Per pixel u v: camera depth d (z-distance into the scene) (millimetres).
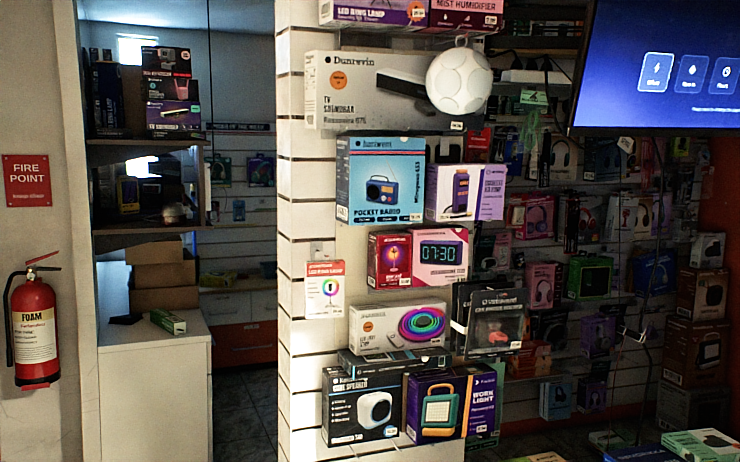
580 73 1461
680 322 3262
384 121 1443
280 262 1672
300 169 1530
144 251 2828
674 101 1625
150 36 3792
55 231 2539
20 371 2446
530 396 3274
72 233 2358
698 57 1614
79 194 2344
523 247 3117
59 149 2495
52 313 2462
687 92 1635
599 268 3153
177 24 3680
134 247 2810
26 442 2643
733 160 3253
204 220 2522
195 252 4008
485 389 1680
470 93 1343
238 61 3990
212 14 3291
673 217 3397
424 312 1642
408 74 1443
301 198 1544
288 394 1652
